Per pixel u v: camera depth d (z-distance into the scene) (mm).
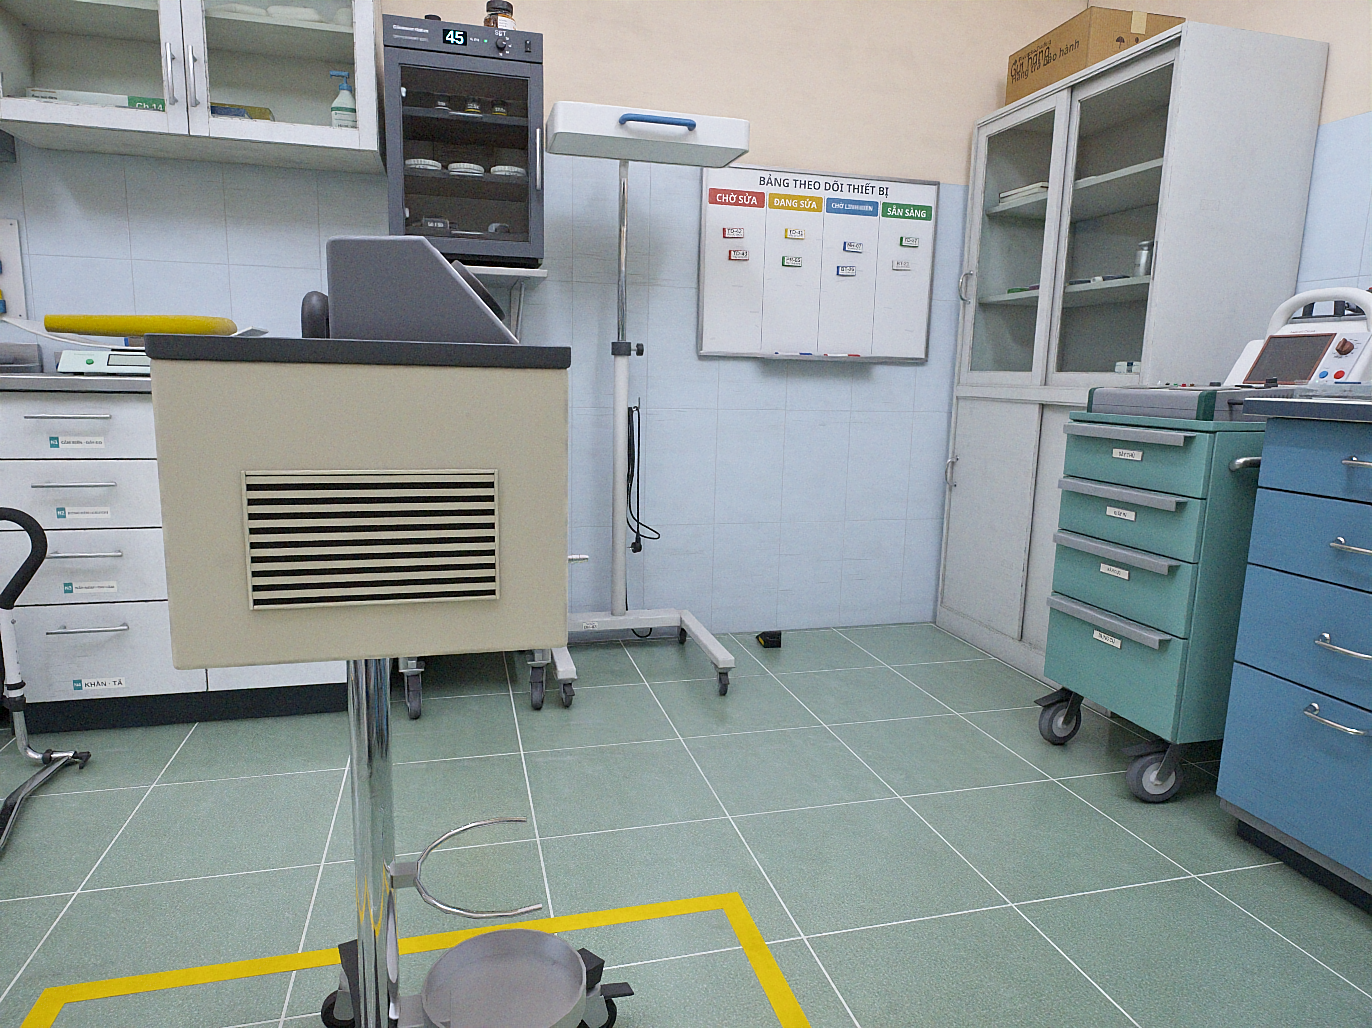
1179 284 2209
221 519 636
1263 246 2256
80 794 1834
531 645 713
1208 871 1645
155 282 2446
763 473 3017
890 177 2931
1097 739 2241
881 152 2935
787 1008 1263
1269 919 1502
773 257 2878
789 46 2796
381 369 647
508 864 1613
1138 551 1905
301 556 654
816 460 3060
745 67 2771
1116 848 1718
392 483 662
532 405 680
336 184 2523
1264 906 1539
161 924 1418
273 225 2499
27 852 1614
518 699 2417
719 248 2826
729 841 1710
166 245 2438
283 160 2392
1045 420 2668
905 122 2939
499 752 2082
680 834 1732
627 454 2880
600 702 2410
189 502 628
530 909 867
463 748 2099
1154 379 2237
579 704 2392
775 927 1447
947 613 3163
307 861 1607
